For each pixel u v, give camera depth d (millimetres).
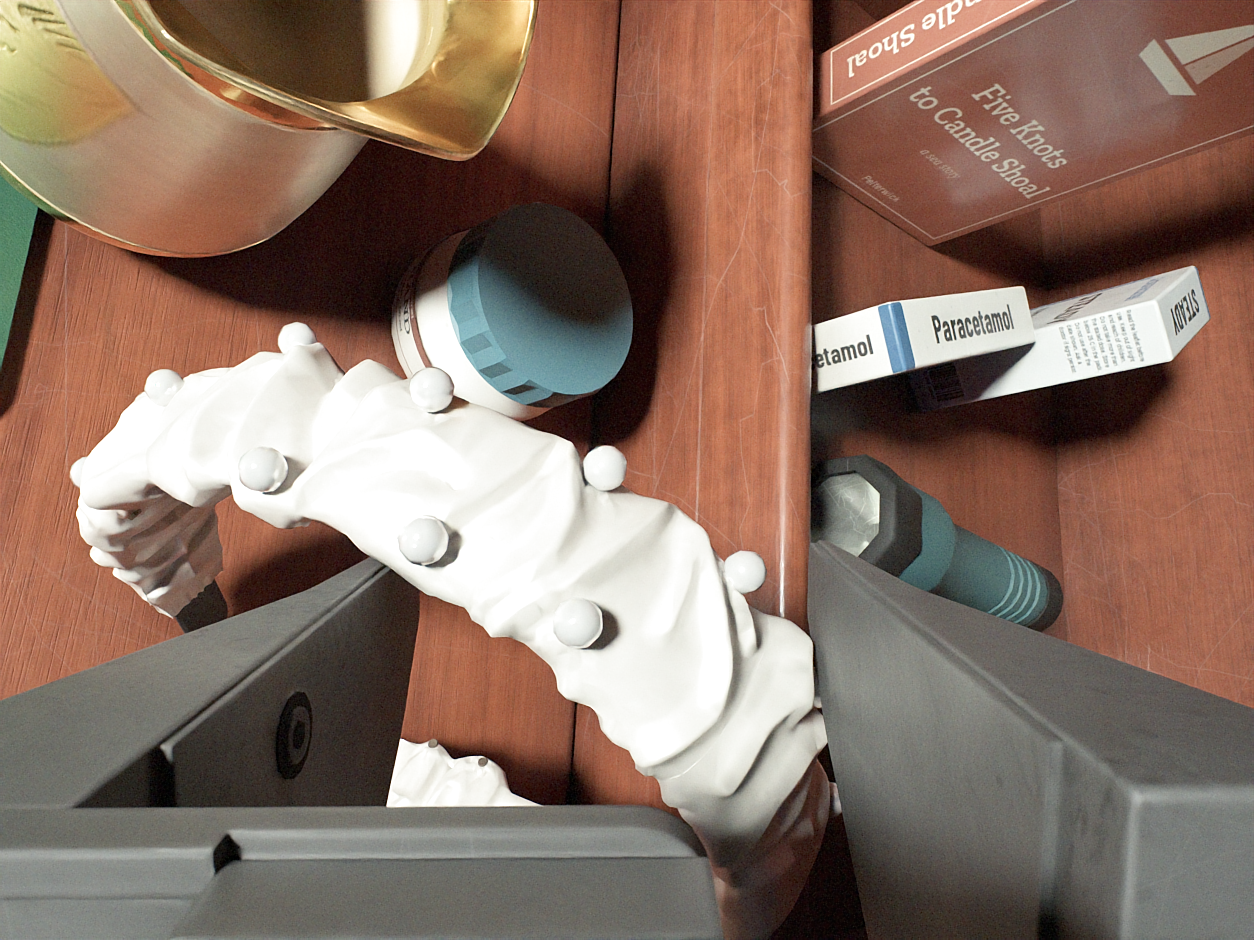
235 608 232
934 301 283
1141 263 452
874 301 367
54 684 78
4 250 207
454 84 186
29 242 210
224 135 174
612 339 271
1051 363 334
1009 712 75
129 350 224
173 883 53
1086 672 82
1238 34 269
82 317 218
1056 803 69
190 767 70
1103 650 429
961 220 379
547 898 51
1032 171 342
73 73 166
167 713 72
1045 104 304
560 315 258
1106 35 272
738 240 290
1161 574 417
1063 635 439
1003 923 76
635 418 310
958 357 288
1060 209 489
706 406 286
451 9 193
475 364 252
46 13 161
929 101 306
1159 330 307
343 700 103
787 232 276
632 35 359
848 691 116
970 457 402
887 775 103
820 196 351
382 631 117
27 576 203
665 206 321
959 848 84
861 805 112
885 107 310
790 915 231
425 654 266
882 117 315
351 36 228
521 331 248
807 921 234
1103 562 437
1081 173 342
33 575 204
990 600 340
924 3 292
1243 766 64
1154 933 61
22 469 206
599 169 343
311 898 51
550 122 330
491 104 183
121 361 223
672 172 322
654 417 303
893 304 266
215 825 56
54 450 211
